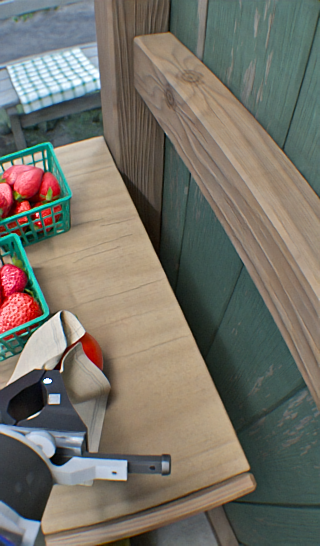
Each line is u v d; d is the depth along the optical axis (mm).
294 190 250
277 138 279
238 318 466
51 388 257
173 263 687
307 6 185
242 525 735
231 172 271
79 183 510
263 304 389
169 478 321
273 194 247
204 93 309
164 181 594
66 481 183
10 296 359
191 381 372
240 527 760
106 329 401
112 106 453
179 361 383
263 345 415
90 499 309
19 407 248
